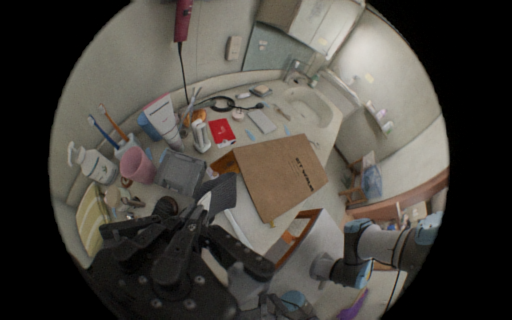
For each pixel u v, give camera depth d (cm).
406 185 38.6
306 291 21.0
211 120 33.8
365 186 98.9
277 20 14.8
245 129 35.0
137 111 20.6
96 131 10.6
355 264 12.7
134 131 23.2
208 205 16.1
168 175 20.1
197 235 6.4
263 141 35.0
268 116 40.6
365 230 14.0
